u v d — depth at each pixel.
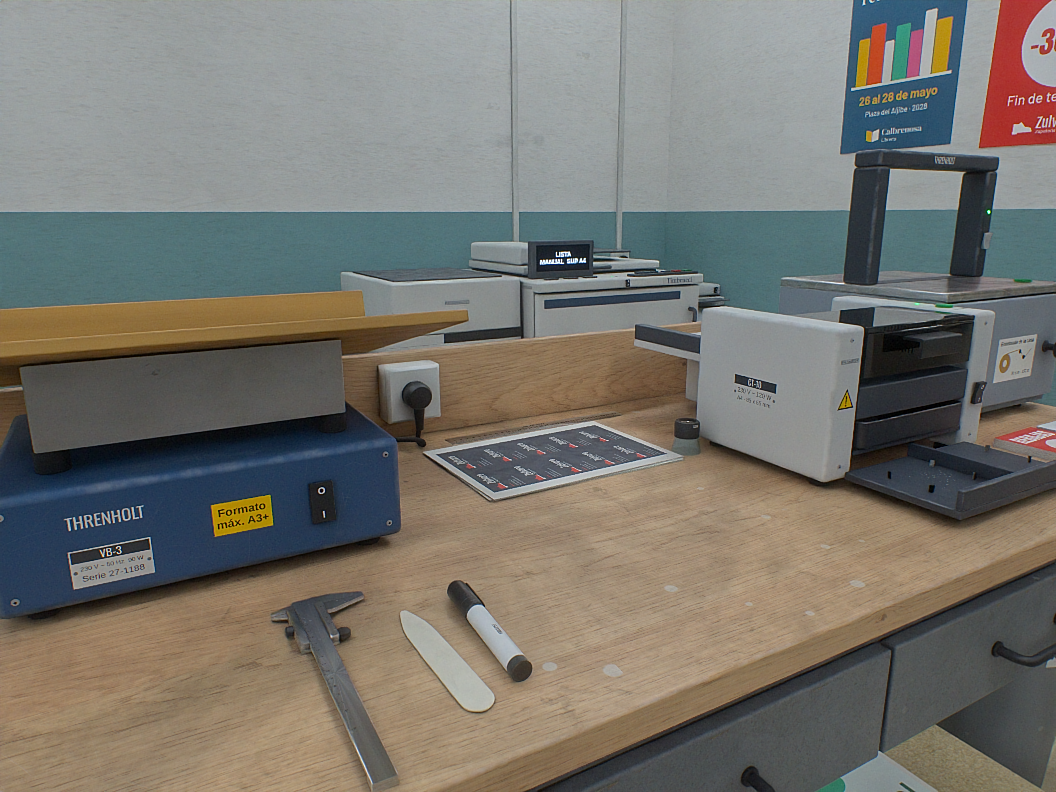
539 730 0.479
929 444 1.069
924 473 0.886
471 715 0.493
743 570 0.693
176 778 0.439
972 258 1.324
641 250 3.565
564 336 1.223
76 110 2.340
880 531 0.777
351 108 2.757
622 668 0.544
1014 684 1.468
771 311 3.091
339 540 0.711
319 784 0.434
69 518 0.591
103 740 0.470
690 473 0.952
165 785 0.433
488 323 2.456
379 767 0.437
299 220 2.748
